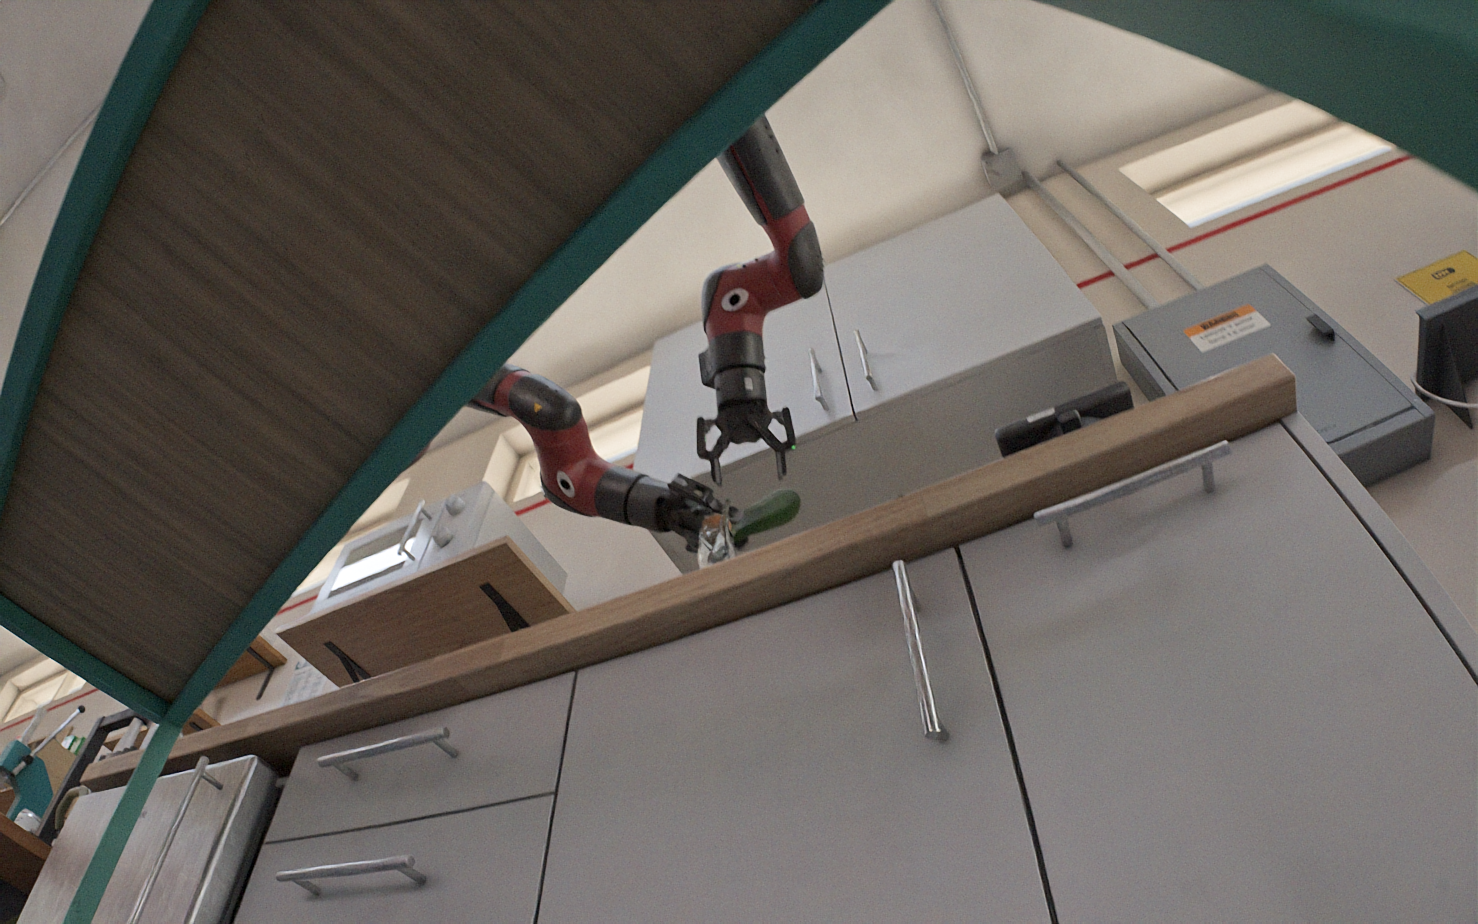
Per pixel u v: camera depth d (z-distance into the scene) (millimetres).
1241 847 394
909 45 2171
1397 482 1058
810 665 670
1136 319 1517
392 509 3085
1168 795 443
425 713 875
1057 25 2097
